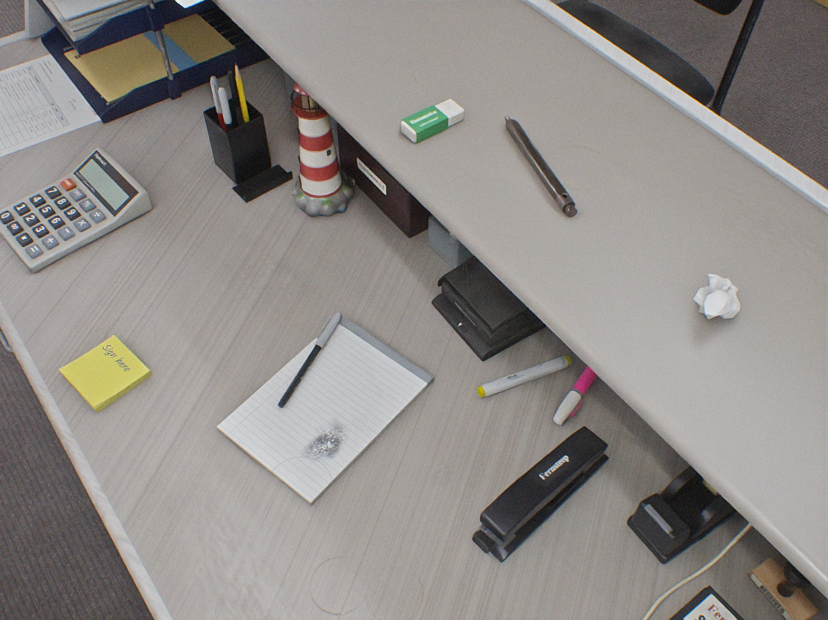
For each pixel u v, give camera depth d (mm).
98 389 1020
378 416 999
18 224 1179
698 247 708
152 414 1012
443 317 1100
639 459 972
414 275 1144
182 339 1080
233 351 1068
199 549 908
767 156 767
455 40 889
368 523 925
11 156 1295
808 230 719
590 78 849
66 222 1186
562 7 1971
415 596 876
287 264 1157
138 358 1062
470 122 808
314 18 915
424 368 1051
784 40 2730
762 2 1682
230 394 1028
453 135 796
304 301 1117
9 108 1364
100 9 1248
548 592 878
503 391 1029
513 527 862
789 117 2495
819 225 723
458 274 1074
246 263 1159
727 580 885
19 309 1111
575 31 888
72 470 1796
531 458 973
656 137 793
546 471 903
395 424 1002
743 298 674
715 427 602
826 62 2658
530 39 890
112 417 1009
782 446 592
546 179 744
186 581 887
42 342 1078
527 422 1002
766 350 643
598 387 1032
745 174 762
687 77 1807
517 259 700
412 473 962
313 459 964
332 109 825
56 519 1728
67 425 1003
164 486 954
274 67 1429
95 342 1078
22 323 1097
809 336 651
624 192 748
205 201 1233
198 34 1466
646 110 818
